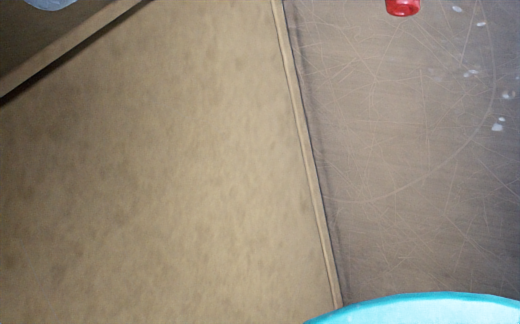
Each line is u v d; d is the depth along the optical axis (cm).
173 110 33.0
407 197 39.3
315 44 37.8
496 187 37.1
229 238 36.3
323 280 42.1
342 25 36.9
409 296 6.6
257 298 38.2
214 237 35.6
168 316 33.9
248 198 37.0
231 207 36.2
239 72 35.8
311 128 39.9
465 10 34.2
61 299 29.7
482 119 36.0
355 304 6.7
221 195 35.7
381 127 38.2
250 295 37.8
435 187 38.4
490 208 37.7
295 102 39.0
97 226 30.6
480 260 39.1
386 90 37.3
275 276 39.0
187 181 34.0
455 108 36.3
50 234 29.1
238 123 36.1
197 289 35.0
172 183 33.4
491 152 36.5
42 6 19.9
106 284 31.2
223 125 35.4
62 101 29.0
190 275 34.6
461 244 39.1
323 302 42.2
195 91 33.9
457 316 6.6
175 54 32.9
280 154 38.5
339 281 43.2
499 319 6.6
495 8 33.7
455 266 39.8
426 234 39.7
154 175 32.6
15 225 28.0
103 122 30.4
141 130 31.9
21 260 28.3
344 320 6.6
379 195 39.9
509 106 35.2
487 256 38.8
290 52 38.4
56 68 28.7
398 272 41.4
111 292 31.4
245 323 37.7
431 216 39.2
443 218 38.9
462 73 35.5
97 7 30.1
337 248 42.3
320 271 41.8
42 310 29.1
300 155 39.7
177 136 33.3
